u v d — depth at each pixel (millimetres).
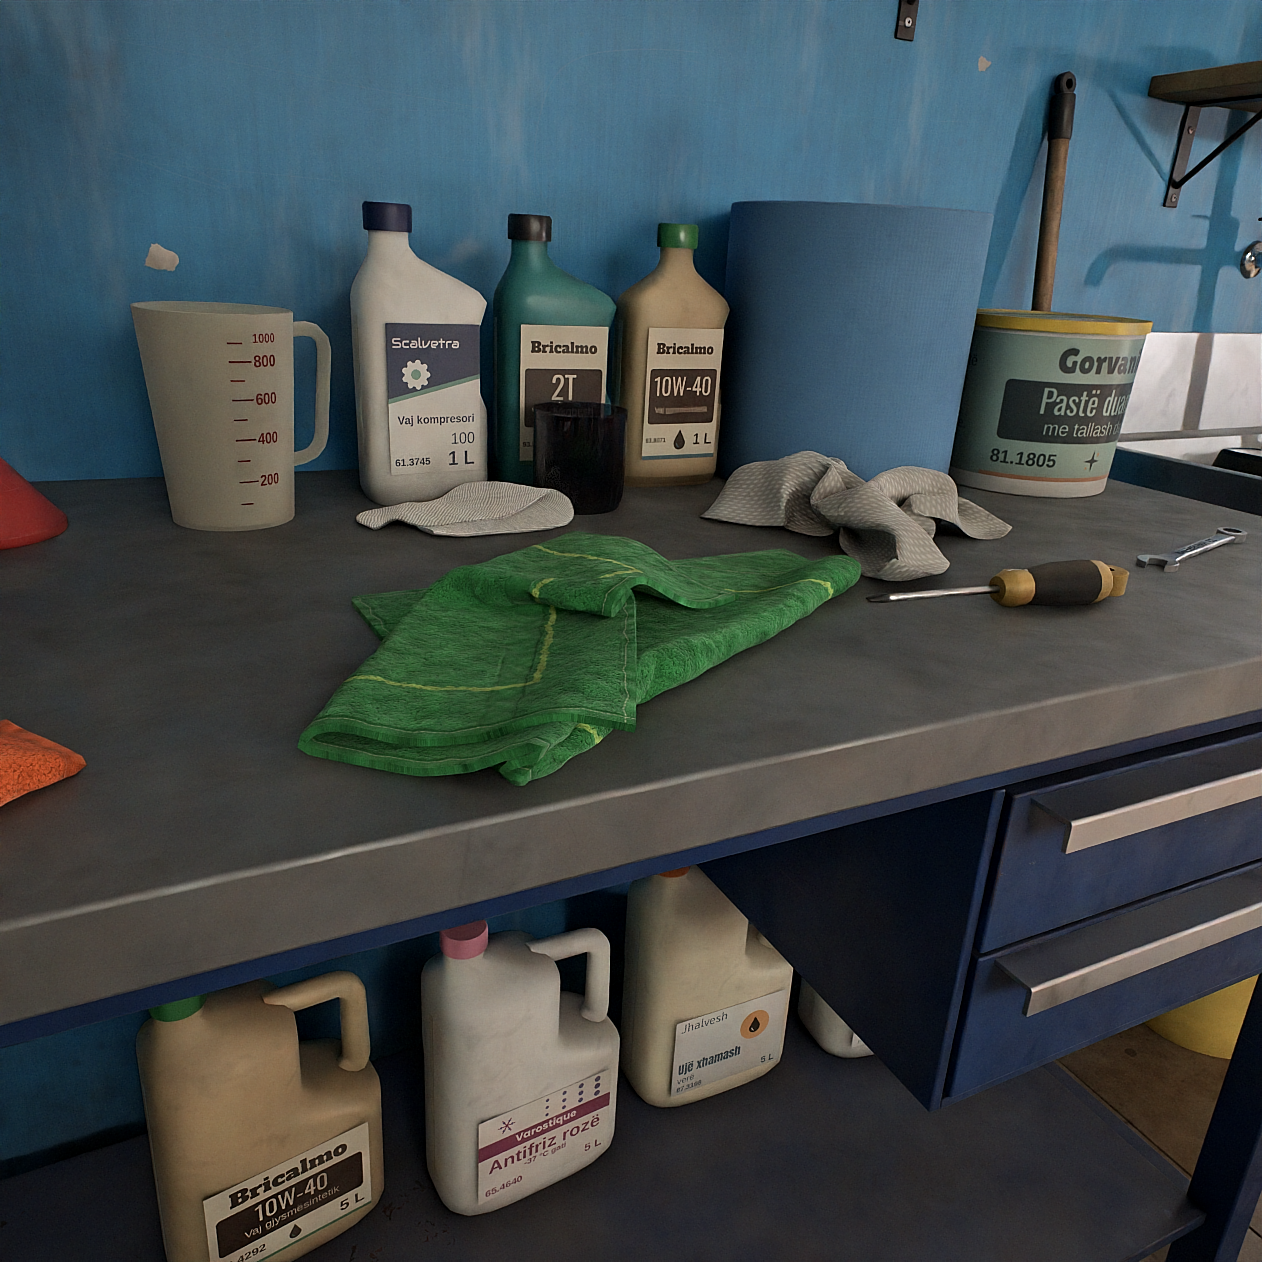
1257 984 978
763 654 578
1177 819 658
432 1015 936
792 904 839
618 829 431
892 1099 1170
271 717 469
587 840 425
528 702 454
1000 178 1205
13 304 804
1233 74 1170
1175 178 1329
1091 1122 1158
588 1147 1041
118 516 767
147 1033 849
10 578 626
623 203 1002
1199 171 1350
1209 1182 1053
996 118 1172
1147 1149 1149
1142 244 1350
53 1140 1074
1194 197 1363
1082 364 967
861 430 927
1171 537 892
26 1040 389
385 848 380
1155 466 1302
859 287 883
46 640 539
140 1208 995
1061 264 1296
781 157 1064
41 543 694
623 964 1374
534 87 926
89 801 394
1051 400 982
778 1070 1200
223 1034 848
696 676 532
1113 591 694
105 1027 1055
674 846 449
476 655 521
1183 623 672
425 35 871
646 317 904
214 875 354
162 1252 955
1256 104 1293
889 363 908
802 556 773
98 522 749
